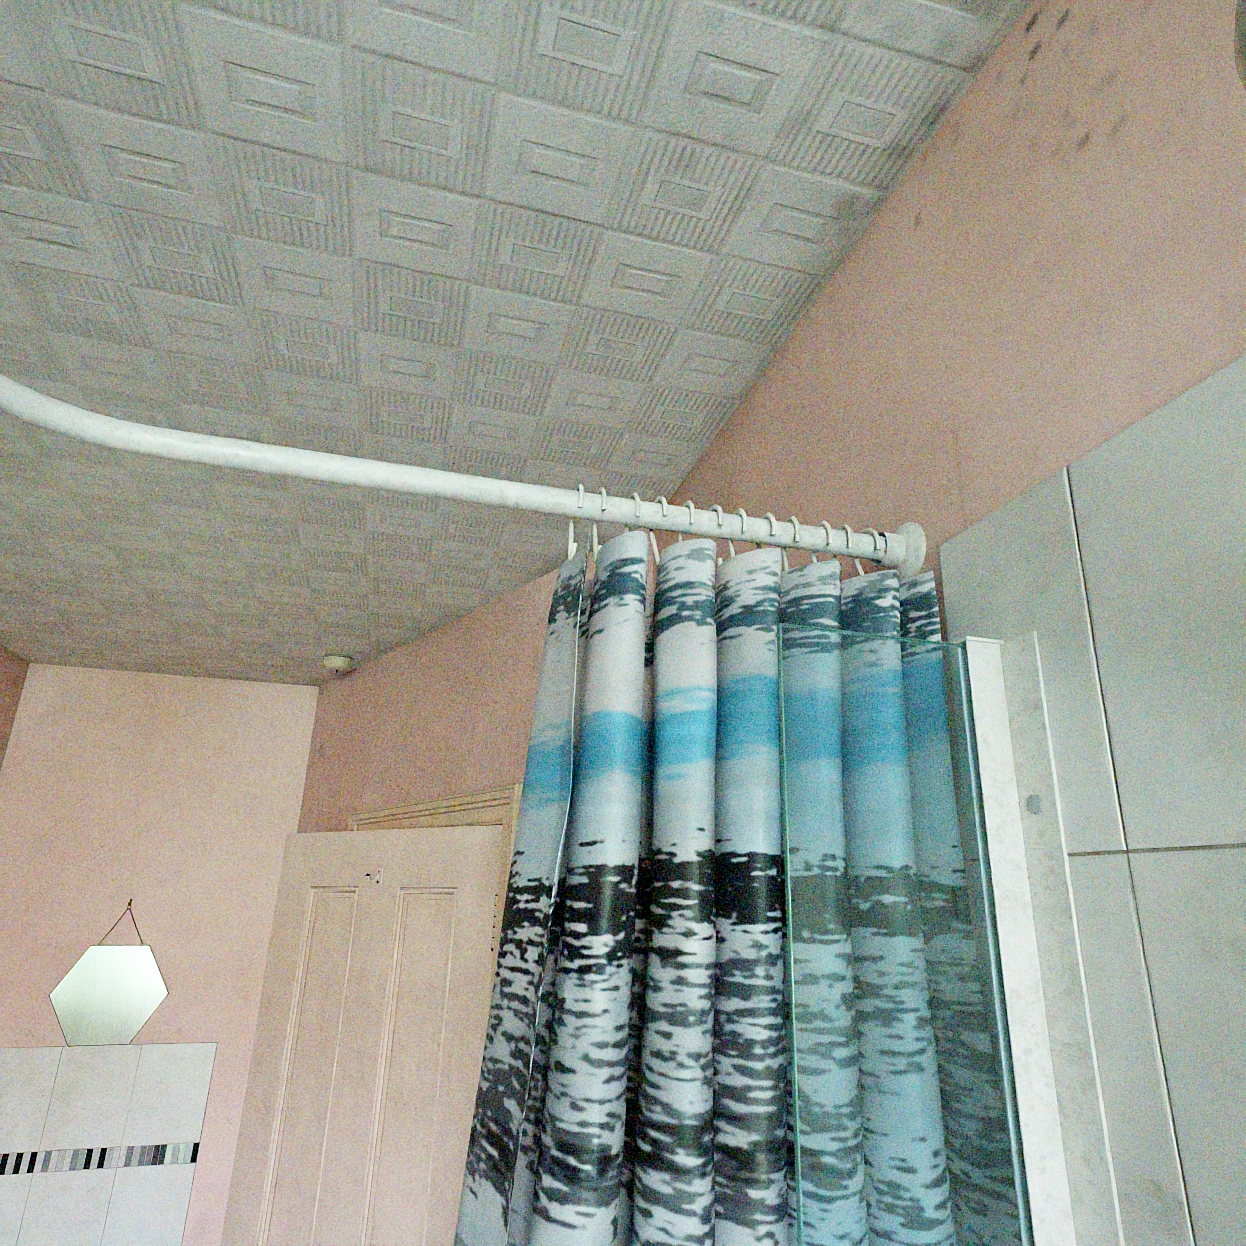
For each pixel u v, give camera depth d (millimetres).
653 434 1337
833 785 618
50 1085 2472
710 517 716
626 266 988
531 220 926
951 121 788
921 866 643
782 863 628
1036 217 658
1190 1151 447
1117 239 576
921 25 717
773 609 639
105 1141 2467
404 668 2441
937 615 670
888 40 729
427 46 744
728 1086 552
